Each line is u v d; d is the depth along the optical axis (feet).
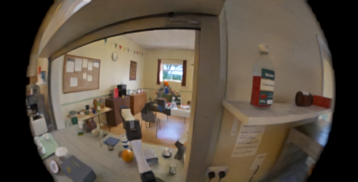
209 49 1.011
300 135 0.663
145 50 17.960
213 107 1.066
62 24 0.559
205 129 1.099
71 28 0.783
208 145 1.115
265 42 1.080
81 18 0.687
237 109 0.793
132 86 14.985
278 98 1.134
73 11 0.523
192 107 1.279
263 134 1.212
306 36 0.853
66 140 1.790
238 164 1.302
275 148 1.201
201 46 1.017
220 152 1.309
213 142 1.304
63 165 0.767
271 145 1.208
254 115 0.622
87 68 6.474
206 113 1.080
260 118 0.576
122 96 10.543
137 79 16.386
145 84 18.811
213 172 1.285
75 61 5.033
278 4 0.902
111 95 10.291
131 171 1.815
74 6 0.515
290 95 1.093
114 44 9.595
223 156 1.311
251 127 1.220
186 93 18.191
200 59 1.032
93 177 1.130
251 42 1.114
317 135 0.392
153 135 8.839
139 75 16.948
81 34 1.101
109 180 1.319
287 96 1.105
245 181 1.327
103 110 7.189
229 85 1.210
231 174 1.335
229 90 1.216
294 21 0.882
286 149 0.860
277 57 1.075
